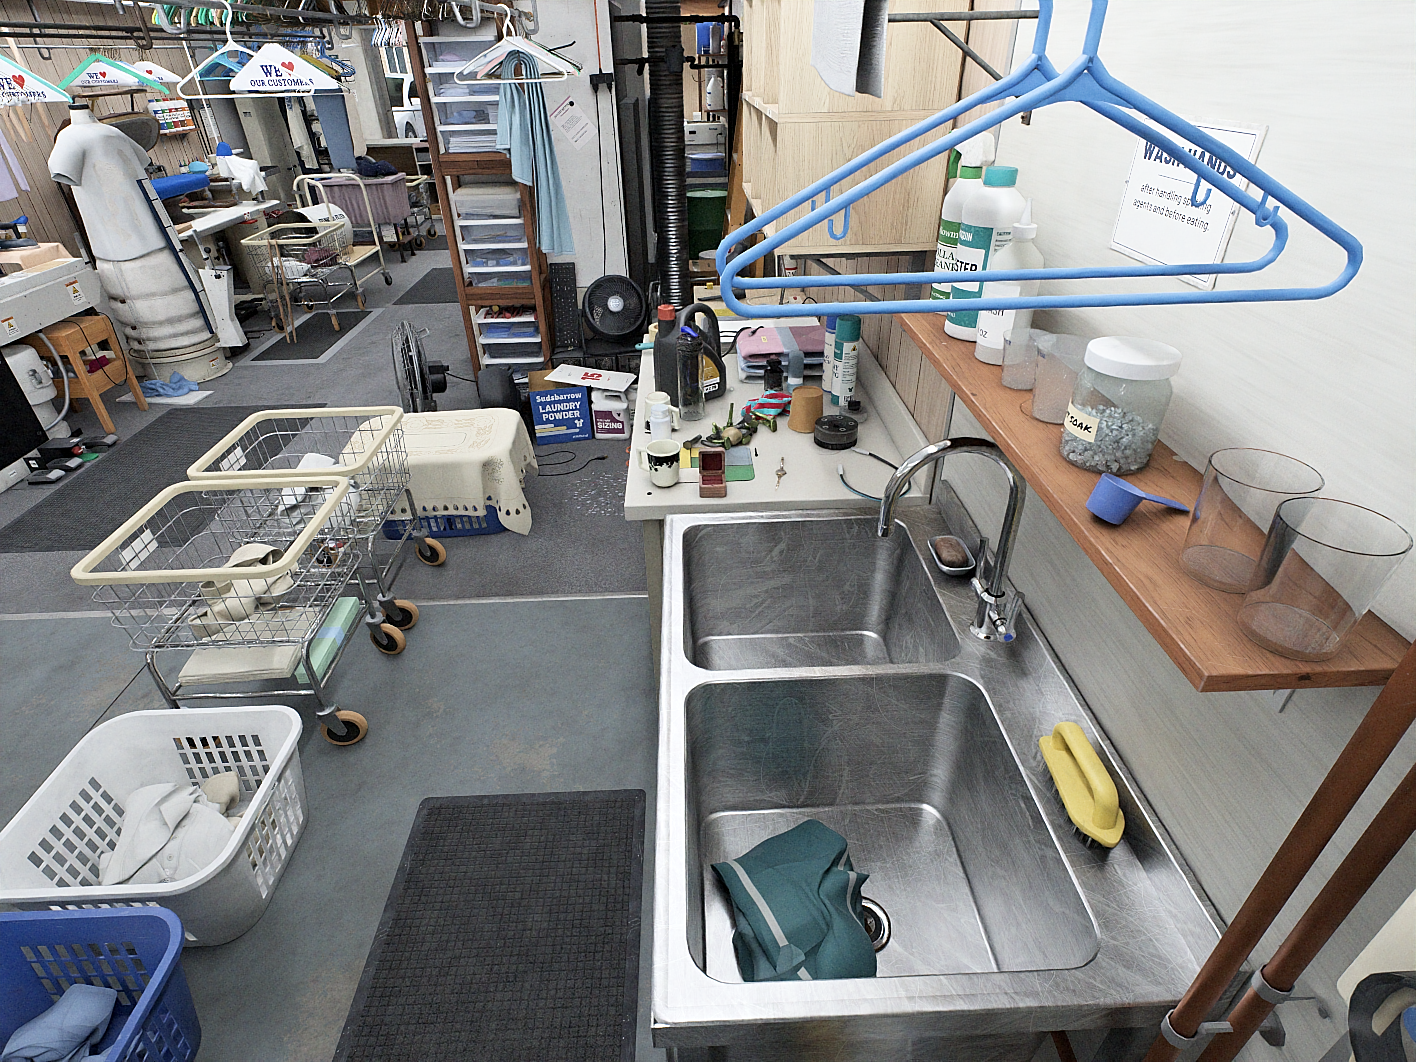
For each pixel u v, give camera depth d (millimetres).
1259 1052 724
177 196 5273
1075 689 1038
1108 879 866
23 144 4836
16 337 3634
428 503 2990
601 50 3513
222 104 6959
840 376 2014
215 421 4227
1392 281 560
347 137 6140
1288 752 675
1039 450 827
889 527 1103
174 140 6281
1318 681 538
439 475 2928
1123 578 630
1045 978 776
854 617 1675
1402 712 465
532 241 3680
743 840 1257
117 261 4317
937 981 776
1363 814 601
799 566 1601
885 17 868
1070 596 1059
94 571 3012
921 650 1410
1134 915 830
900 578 1542
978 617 1211
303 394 4553
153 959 1525
